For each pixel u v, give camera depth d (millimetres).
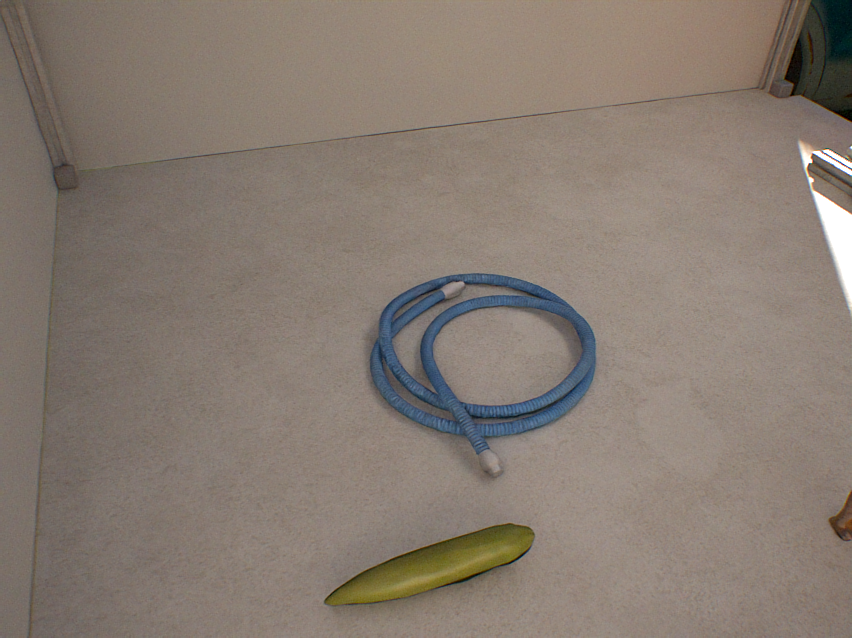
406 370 836
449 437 758
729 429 769
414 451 743
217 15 1114
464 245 1037
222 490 703
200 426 767
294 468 725
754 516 685
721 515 685
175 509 686
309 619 603
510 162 1235
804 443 755
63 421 771
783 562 647
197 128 1214
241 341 873
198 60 1147
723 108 1417
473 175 1198
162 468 723
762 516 685
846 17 2780
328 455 738
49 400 794
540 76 1339
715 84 1463
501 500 697
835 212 1116
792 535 669
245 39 1148
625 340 879
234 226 1072
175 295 942
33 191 968
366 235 1055
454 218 1094
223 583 627
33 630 594
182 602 613
